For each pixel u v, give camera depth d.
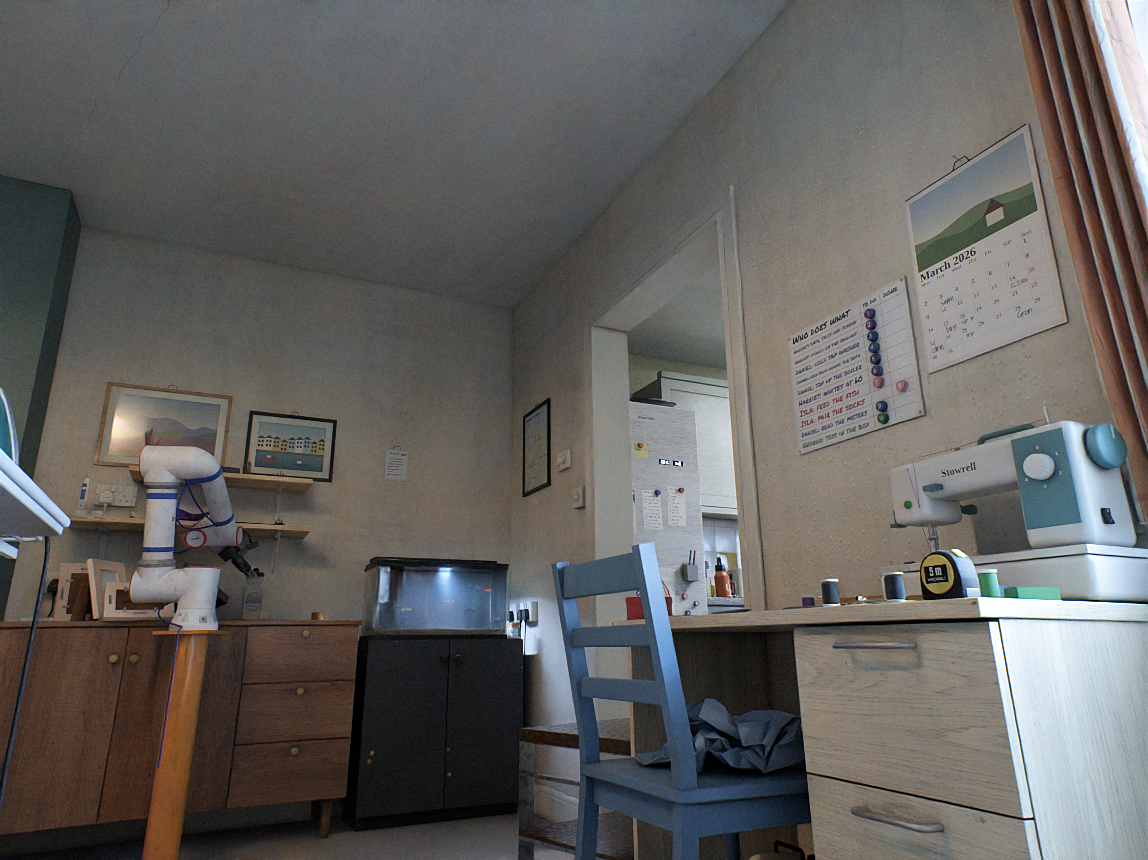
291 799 2.856
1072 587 1.139
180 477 2.641
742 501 2.204
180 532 3.278
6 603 2.993
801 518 1.995
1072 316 1.416
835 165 2.032
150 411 3.378
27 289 3.043
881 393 1.789
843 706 1.189
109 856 2.757
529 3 2.291
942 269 1.677
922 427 1.683
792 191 2.181
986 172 1.608
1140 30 1.395
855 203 1.948
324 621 3.051
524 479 3.843
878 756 1.121
